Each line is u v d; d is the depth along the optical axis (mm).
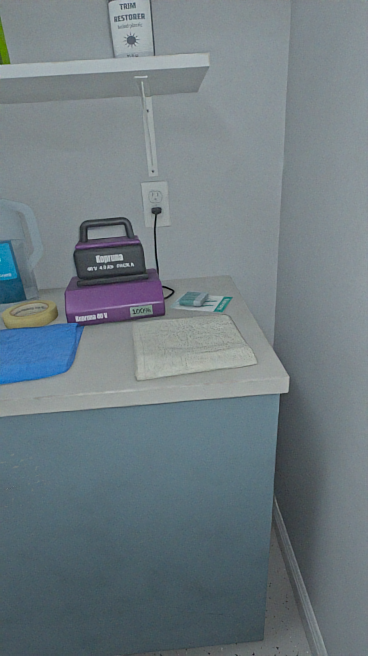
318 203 693
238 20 757
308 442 855
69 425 552
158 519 657
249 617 818
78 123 821
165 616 796
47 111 808
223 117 833
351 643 699
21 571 699
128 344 636
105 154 852
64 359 571
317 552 852
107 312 700
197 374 533
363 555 621
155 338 620
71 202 893
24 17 735
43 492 611
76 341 646
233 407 555
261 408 559
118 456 585
